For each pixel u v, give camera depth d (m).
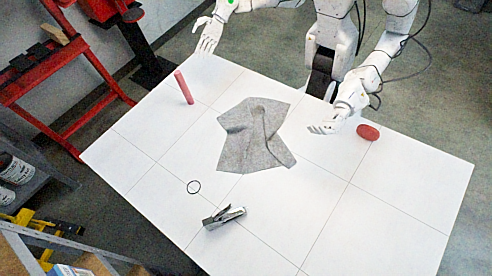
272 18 2.840
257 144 1.101
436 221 0.854
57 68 1.804
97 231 1.788
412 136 1.859
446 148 1.777
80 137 2.274
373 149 1.023
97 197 1.931
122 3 1.960
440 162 0.959
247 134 1.117
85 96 2.407
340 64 1.169
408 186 0.927
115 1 1.907
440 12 2.531
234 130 1.128
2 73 1.686
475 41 2.268
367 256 0.826
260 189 0.995
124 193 1.064
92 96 2.461
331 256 0.840
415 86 2.093
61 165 2.136
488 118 1.856
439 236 0.830
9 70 1.707
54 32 1.695
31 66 1.671
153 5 2.550
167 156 1.134
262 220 0.931
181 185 1.049
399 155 0.995
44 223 1.634
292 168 1.025
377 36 2.466
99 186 1.980
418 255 0.809
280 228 0.908
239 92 1.282
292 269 0.835
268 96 1.243
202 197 1.009
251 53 2.574
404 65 2.227
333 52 1.216
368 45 2.416
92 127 2.320
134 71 2.664
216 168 1.065
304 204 0.942
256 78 1.318
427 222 0.856
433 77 2.117
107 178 1.114
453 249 1.454
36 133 2.215
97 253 0.878
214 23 1.137
